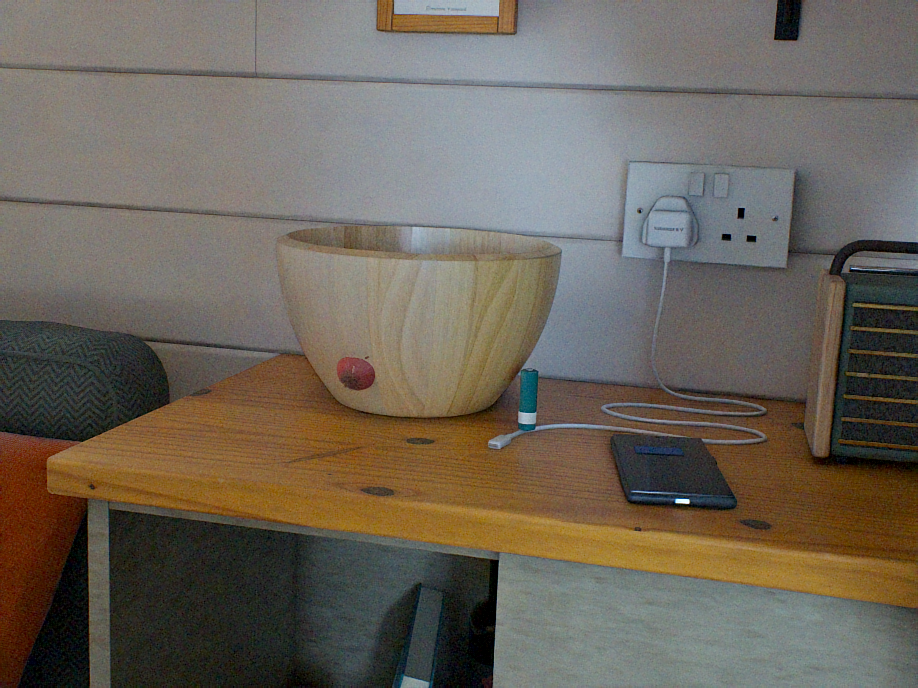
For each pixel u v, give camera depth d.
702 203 1.078
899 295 0.878
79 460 0.842
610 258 1.140
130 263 1.272
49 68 1.261
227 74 1.211
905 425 0.890
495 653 0.798
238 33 1.198
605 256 1.141
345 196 1.198
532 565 0.780
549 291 0.999
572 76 1.121
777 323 1.112
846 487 0.852
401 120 1.169
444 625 1.231
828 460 0.921
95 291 1.289
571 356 1.167
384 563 1.236
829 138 1.072
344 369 0.962
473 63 1.142
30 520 0.991
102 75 1.244
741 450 0.939
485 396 1.007
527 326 0.984
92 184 1.268
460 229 1.147
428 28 1.132
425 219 1.181
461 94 1.150
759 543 0.729
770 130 1.083
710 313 1.126
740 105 1.086
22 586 0.982
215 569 1.067
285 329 1.240
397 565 1.233
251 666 1.167
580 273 1.150
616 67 1.109
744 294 1.115
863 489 0.849
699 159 1.104
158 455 0.860
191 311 1.264
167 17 1.214
